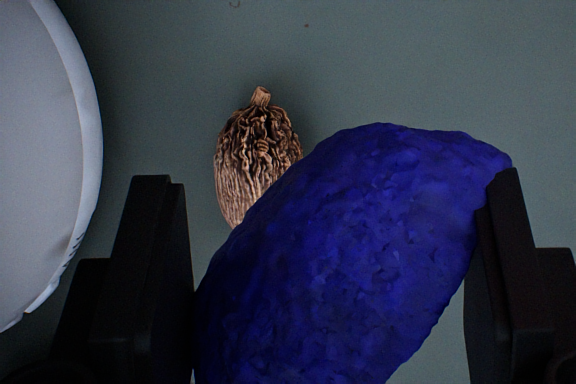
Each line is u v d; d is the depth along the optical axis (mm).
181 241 182
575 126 295
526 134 299
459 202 175
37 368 150
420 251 168
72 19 325
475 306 178
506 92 298
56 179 294
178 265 178
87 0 323
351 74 308
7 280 289
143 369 154
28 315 349
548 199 301
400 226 170
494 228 170
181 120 323
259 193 298
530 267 162
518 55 295
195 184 326
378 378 165
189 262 190
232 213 303
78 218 311
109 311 155
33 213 288
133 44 322
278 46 311
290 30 310
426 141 181
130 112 327
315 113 313
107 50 325
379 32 303
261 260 174
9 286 291
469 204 176
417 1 299
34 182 286
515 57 296
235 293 176
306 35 309
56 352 161
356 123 310
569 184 299
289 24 309
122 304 156
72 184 302
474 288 179
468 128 303
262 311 171
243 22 313
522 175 301
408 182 174
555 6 290
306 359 166
